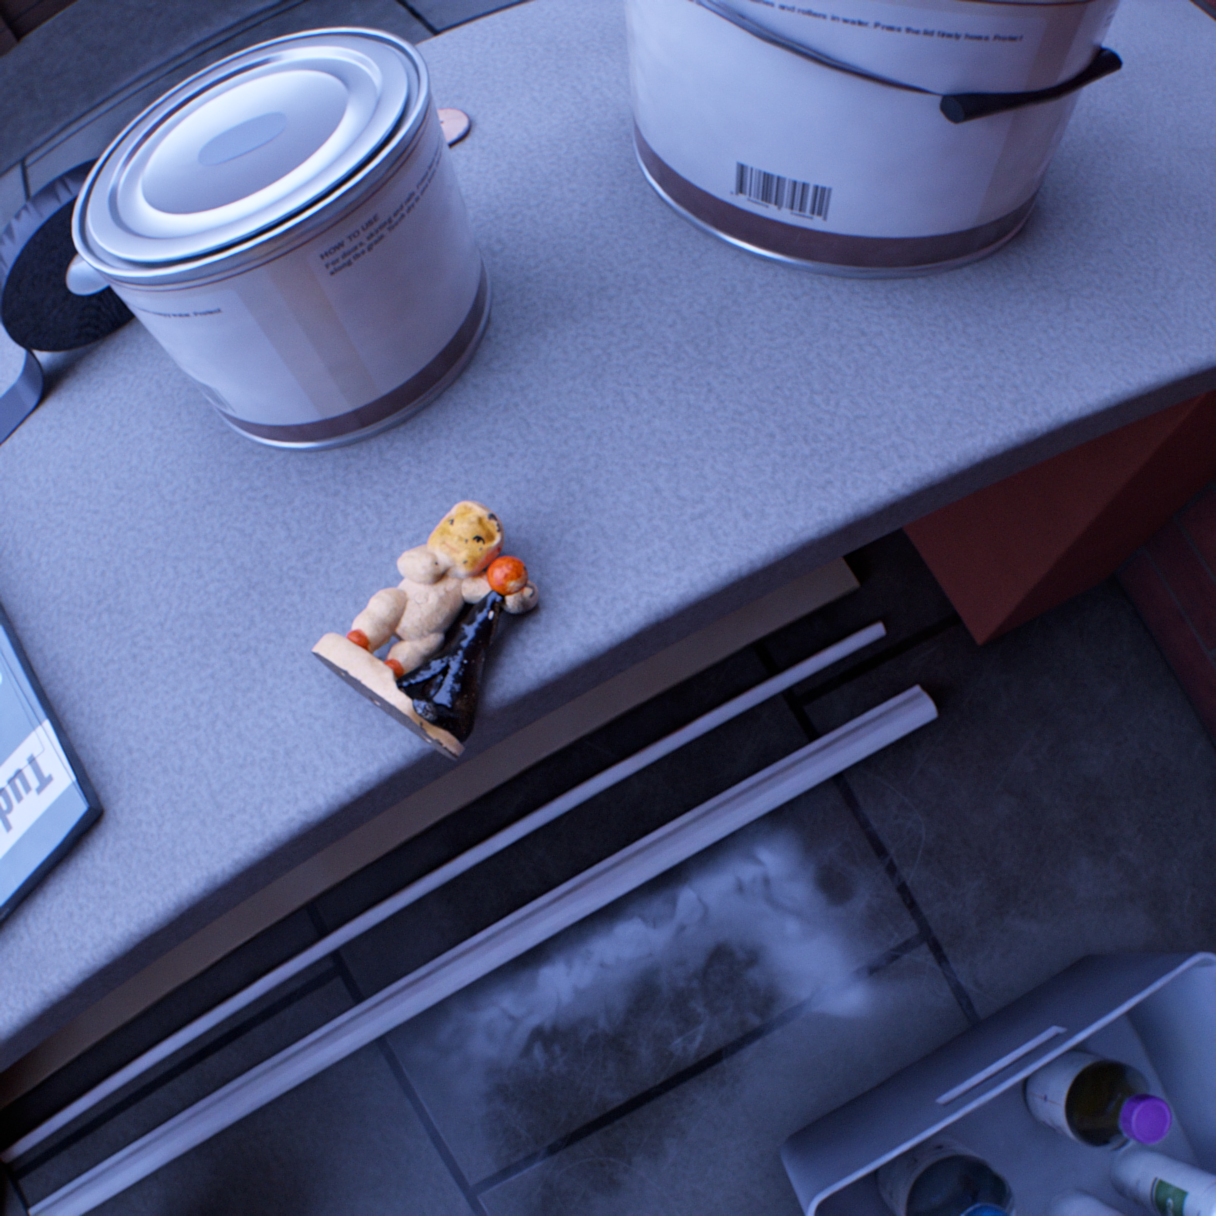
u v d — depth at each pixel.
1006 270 0.319
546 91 0.323
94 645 0.315
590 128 0.322
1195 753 0.914
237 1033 0.910
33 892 0.313
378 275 0.241
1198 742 0.914
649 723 0.917
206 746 0.314
